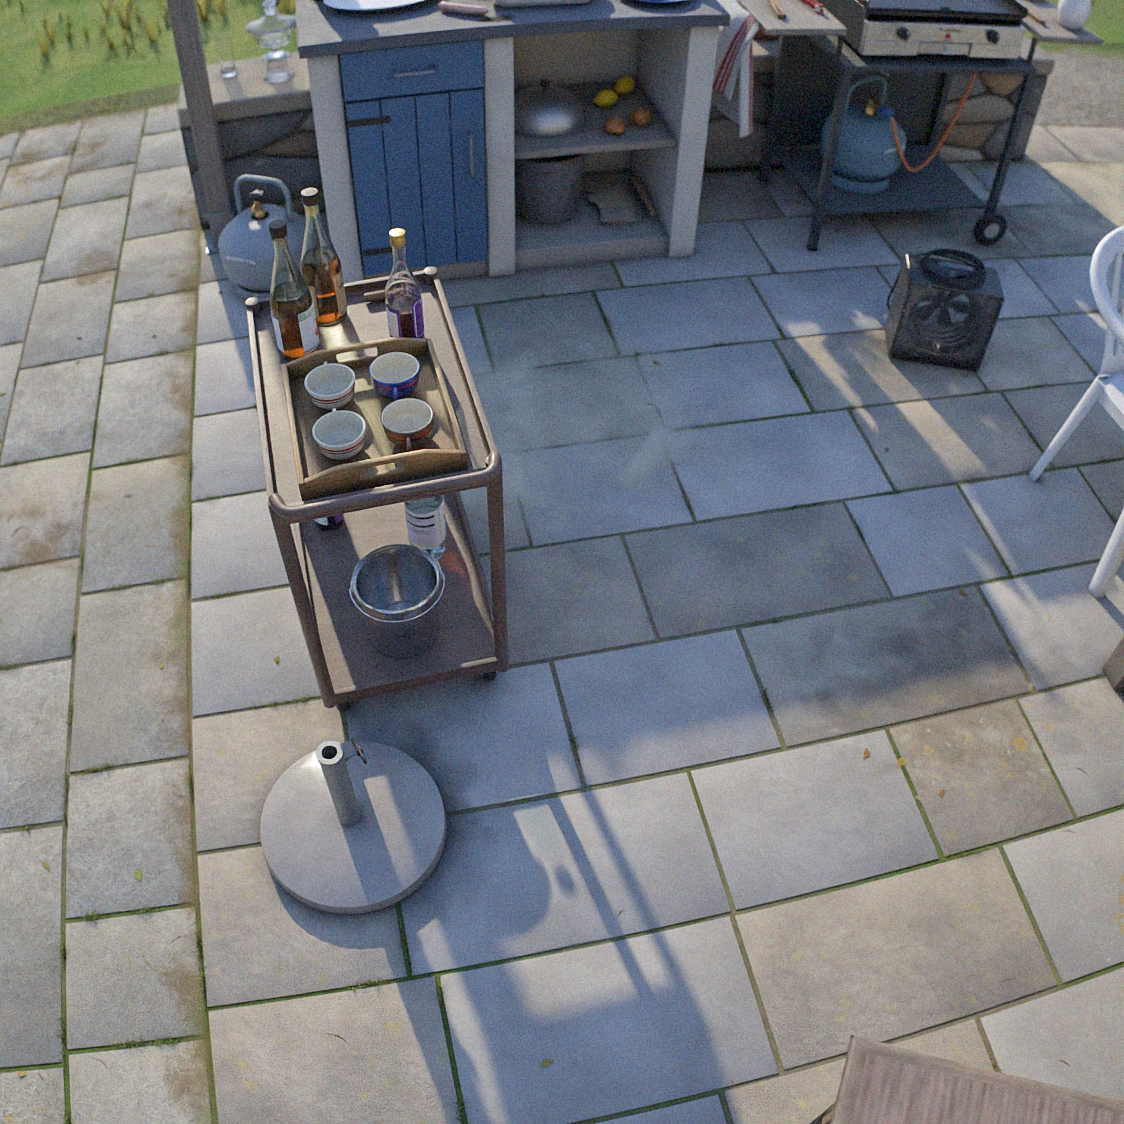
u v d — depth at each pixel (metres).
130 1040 1.908
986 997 2.000
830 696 2.468
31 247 3.641
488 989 2.015
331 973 2.024
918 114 3.846
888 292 3.504
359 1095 1.869
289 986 2.002
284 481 1.891
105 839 2.185
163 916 2.081
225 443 2.966
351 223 3.206
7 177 3.998
